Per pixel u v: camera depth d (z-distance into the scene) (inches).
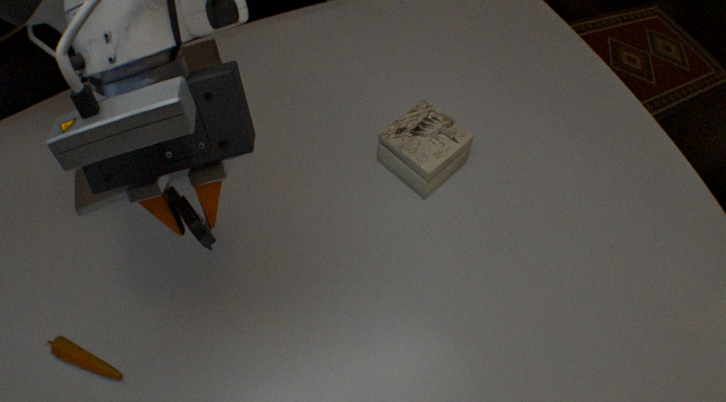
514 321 21.88
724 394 19.14
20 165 26.38
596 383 20.03
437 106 29.43
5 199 24.80
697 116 80.48
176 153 11.72
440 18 34.67
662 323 21.60
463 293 22.67
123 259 23.03
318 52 32.10
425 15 34.83
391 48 32.46
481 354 20.98
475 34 33.71
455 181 26.31
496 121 28.89
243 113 11.76
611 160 27.51
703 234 24.62
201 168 12.42
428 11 35.15
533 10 36.01
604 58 87.75
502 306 22.31
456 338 21.41
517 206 25.49
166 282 22.46
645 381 19.92
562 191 26.12
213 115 11.53
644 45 91.72
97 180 11.44
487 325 21.77
